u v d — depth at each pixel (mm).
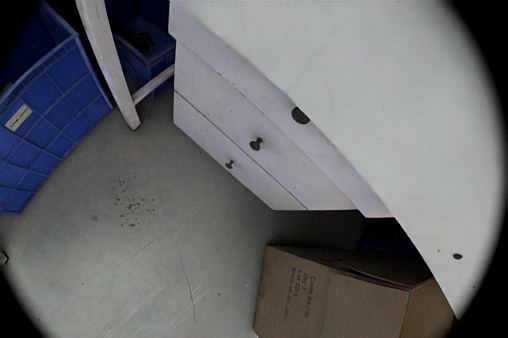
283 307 571
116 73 402
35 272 464
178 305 643
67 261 533
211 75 353
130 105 566
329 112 106
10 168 362
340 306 364
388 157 100
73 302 500
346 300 356
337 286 392
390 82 70
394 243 810
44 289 463
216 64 288
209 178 794
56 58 324
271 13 80
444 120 63
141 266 633
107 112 685
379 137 95
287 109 275
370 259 593
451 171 74
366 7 54
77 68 411
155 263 654
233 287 731
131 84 755
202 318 659
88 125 635
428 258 138
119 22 756
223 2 88
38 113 368
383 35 58
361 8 55
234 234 781
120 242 626
